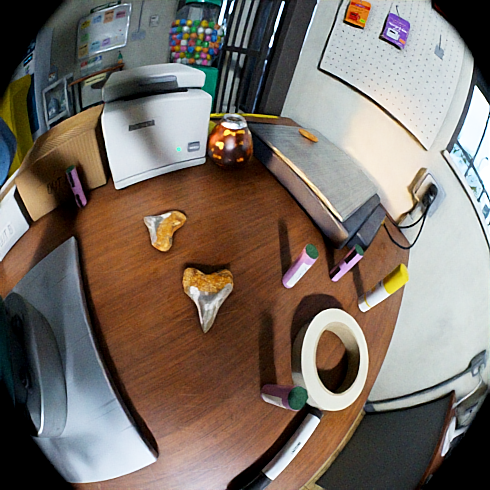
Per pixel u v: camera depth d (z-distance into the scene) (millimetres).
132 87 166
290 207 321
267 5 606
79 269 146
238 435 115
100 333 127
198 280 184
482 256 148
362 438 521
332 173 326
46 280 108
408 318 474
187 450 94
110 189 233
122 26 895
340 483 300
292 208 321
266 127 366
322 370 171
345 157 436
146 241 206
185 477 73
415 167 357
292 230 288
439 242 330
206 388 137
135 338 141
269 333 186
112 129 163
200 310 174
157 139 223
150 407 109
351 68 388
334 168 348
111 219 205
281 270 238
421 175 345
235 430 118
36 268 104
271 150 334
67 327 101
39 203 136
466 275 223
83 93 1187
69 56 584
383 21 180
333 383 162
